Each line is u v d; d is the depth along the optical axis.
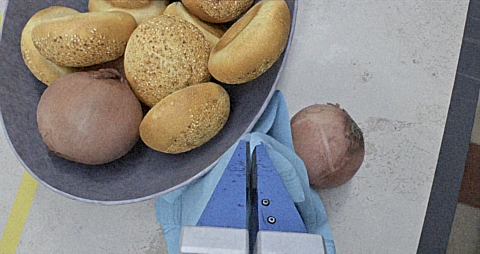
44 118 0.252
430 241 0.361
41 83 0.321
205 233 0.150
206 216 0.161
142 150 0.333
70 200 0.365
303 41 0.390
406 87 0.382
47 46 0.255
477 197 1.169
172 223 0.348
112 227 0.361
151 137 0.271
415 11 0.394
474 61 0.389
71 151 0.255
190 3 0.320
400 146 0.373
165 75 0.274
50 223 0.362
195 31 0.286
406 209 0.363
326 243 0.349
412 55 0.387
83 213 0.364
